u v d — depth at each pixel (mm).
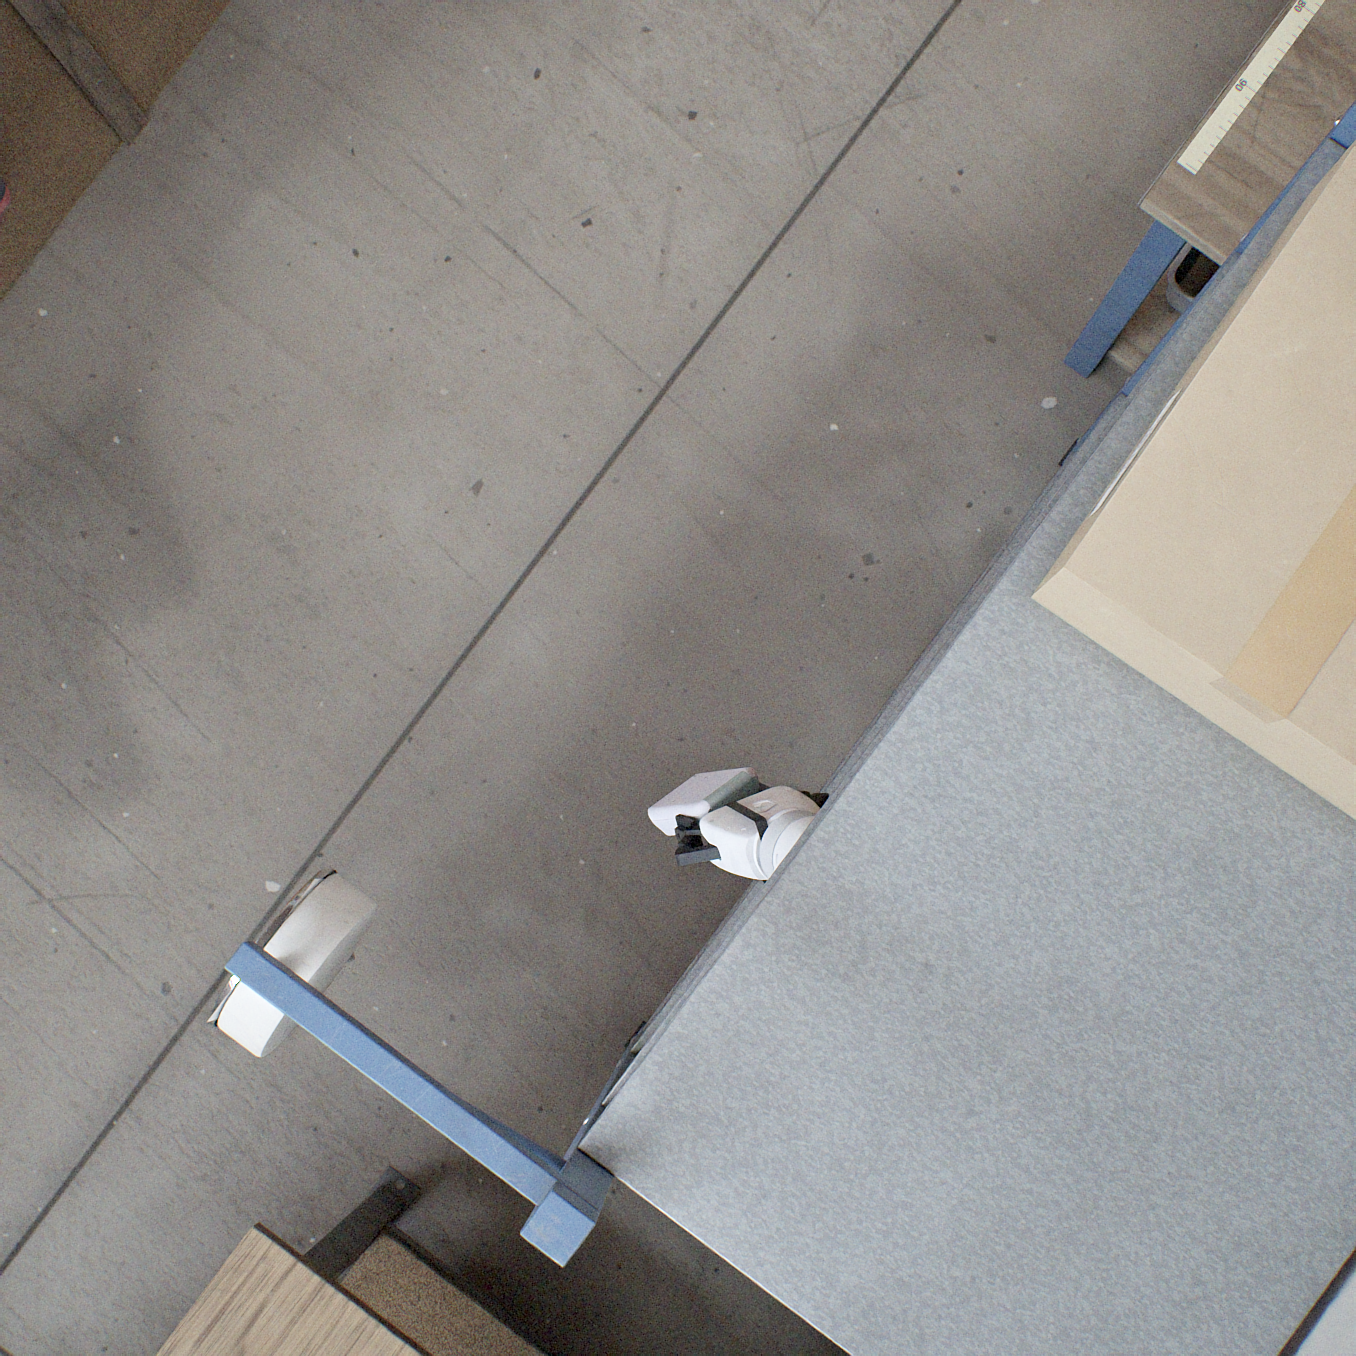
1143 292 3104
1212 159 2740
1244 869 1978
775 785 3607
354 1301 2734
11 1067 3600
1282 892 1977
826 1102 1972
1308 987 1972
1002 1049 1973
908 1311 1962
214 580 3637
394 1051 1785
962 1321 1961
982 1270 1963
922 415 3635
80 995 3604
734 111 3666
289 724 3623
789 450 3635
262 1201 3583
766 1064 1975
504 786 3613
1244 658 1788
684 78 3670
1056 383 3635
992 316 3642
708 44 3673
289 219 3667
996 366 3638
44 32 3192
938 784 1986
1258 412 1798
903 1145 1969
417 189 3666
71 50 3294
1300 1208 1962
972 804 1984
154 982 3604
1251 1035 1970
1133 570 1793
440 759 3616
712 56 3671
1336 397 1798
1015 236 3649
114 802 3620
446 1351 3349
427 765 3616
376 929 3603
